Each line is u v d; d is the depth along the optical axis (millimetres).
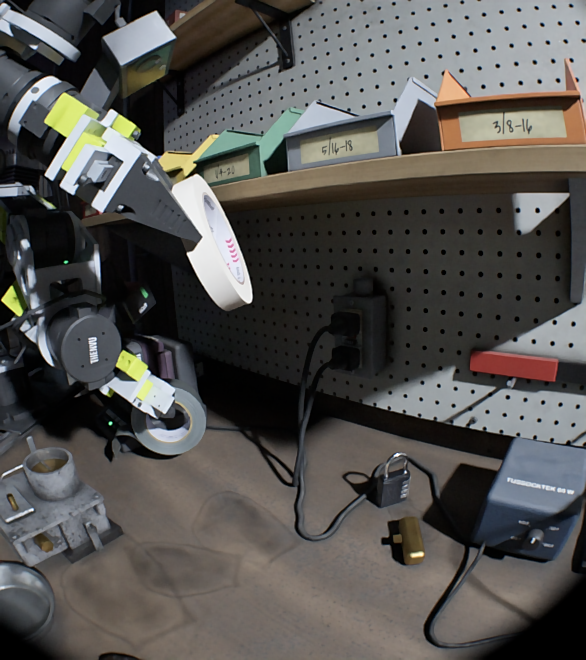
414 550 292
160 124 921
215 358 833
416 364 502
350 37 490
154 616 241
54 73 1577
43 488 317
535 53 313
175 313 975
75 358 302
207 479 485
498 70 355
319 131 299
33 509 294
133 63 227
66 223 359
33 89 208
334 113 371
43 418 634
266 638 221
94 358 317
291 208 625
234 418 671
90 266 354
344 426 612
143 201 217
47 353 326
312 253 608
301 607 257
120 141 196
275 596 274
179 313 912
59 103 180
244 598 273
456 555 287
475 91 384
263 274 692
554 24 281
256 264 701
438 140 313
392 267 512
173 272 906
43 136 212
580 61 273
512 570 237
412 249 487
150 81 283
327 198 432
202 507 422
